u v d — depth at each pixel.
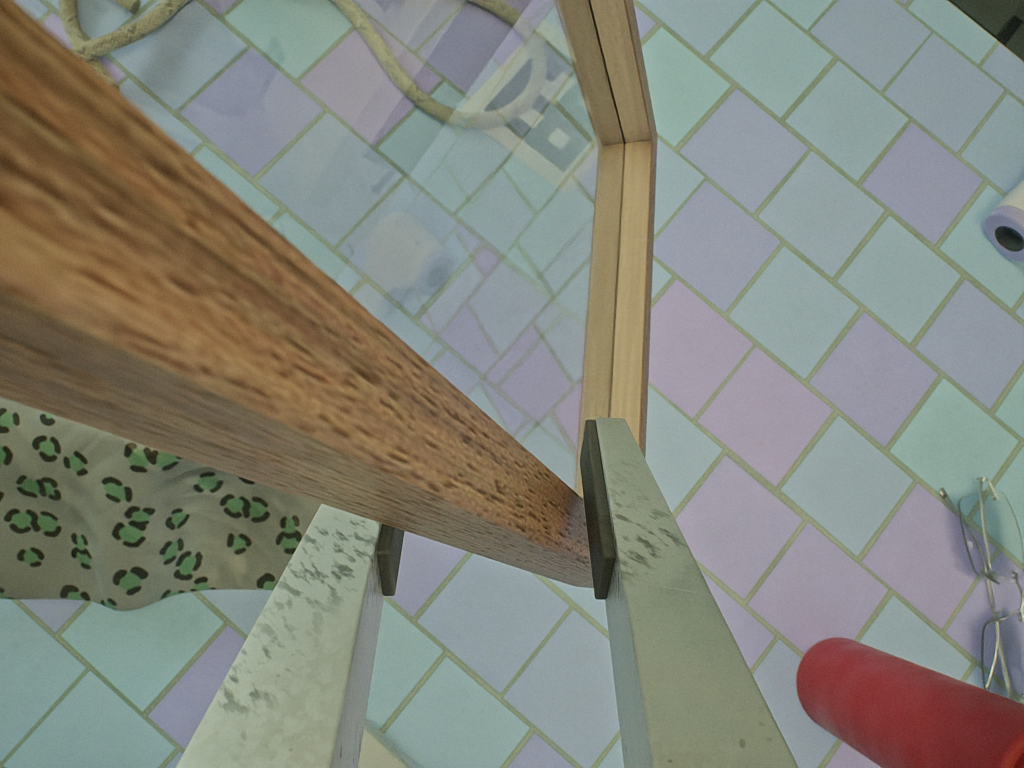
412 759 0.383
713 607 0.095
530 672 0.395
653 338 0.430
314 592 0.094
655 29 0.462
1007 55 0.481
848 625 0.413
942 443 0.435
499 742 0.388
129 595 0.363
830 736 0.402
